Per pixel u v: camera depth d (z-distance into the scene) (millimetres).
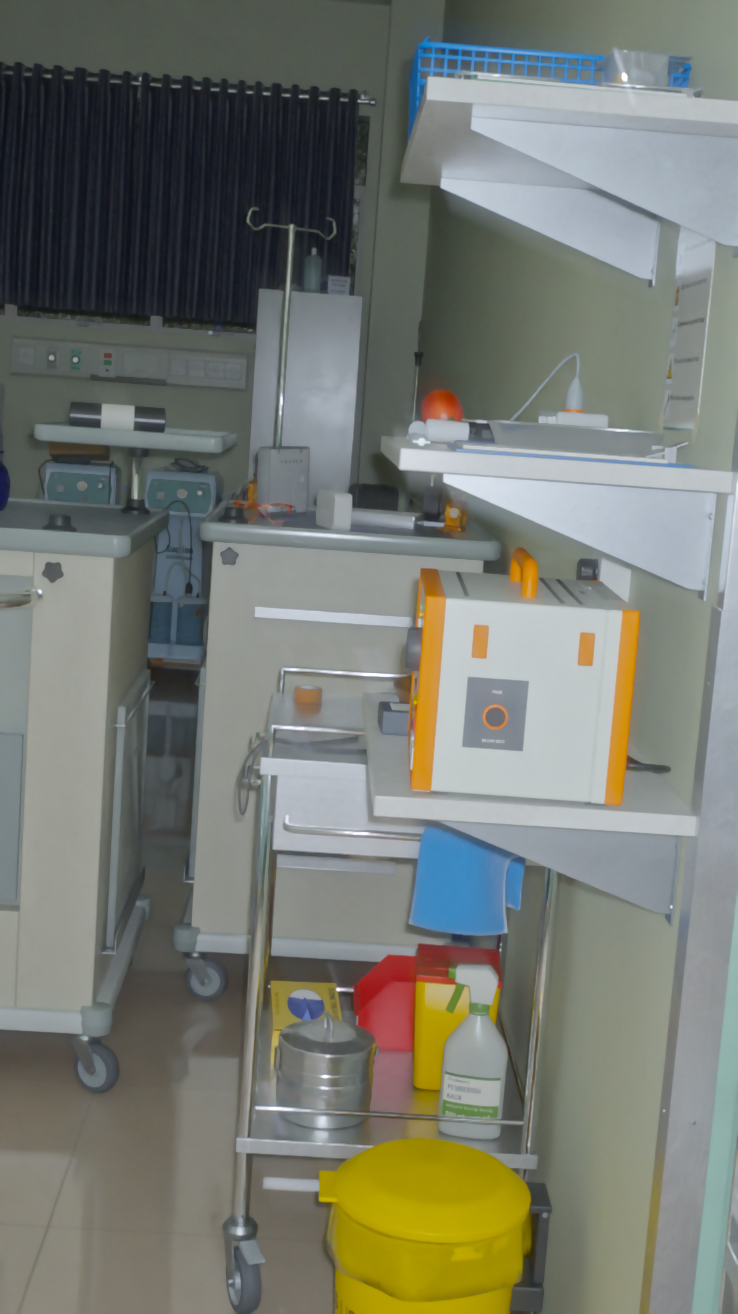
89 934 3324
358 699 3048
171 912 4573
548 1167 2621
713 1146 1828
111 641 3261
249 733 3824
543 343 3378
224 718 3817
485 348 4661
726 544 1741
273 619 3785
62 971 3334
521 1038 3020
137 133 8307
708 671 1776
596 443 1930
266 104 8320
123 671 3503
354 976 4169
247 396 8591
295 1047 2637
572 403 2254
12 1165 3037
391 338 8289
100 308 8420
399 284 8250
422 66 8095
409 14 8057
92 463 8334
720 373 1822
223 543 3756
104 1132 3198
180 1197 2962
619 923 2180
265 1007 3133
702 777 1770
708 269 1910
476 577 1999
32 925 3318
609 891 1877
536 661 1766
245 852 3867
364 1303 2183
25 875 3302
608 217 2232
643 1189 1932
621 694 1769
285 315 4373
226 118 8233
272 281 8436
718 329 1846
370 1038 2693
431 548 3704
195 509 8104
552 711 1774
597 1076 2262
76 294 8343
